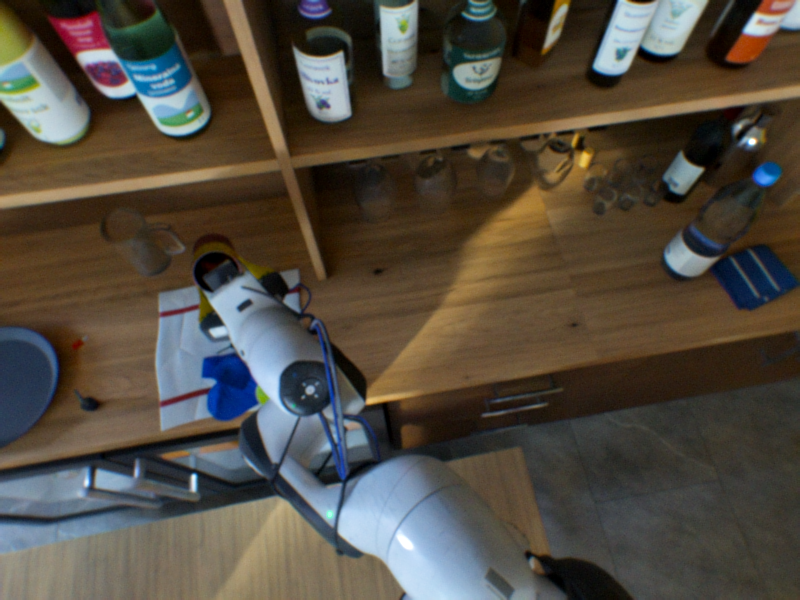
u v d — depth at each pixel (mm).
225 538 1110
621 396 1591
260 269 832
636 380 1419
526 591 432
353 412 688
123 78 789
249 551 1099
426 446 1873
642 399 1702
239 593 1067
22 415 1021
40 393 1039
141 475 1065
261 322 662
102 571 1085
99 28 718
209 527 1120
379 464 544
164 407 1028
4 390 1042
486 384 1176
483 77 782
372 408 1075
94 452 1040
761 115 1064
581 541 1740
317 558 1093
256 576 1080
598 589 457
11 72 671
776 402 1938
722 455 1857
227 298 665
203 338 1091
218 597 1064
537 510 1132
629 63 808
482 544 443
